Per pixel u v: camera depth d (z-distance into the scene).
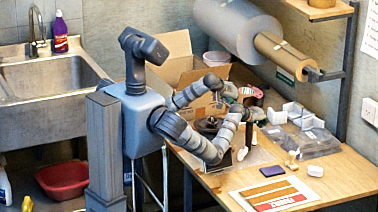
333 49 3.660
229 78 4.278
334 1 3.380
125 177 4.581
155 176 4.355
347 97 3.579
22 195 4.355
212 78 3.298
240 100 3.971
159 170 4.350
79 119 3.999
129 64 2.993
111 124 2.970
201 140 3.063
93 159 3.074
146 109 2.976
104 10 4.446
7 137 3.879
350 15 3.404
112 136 2.993
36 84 4.317
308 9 3.365
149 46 2.931
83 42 4.462
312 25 3.778
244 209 3.198
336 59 3.652
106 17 4.467
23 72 4.264
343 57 3.516
